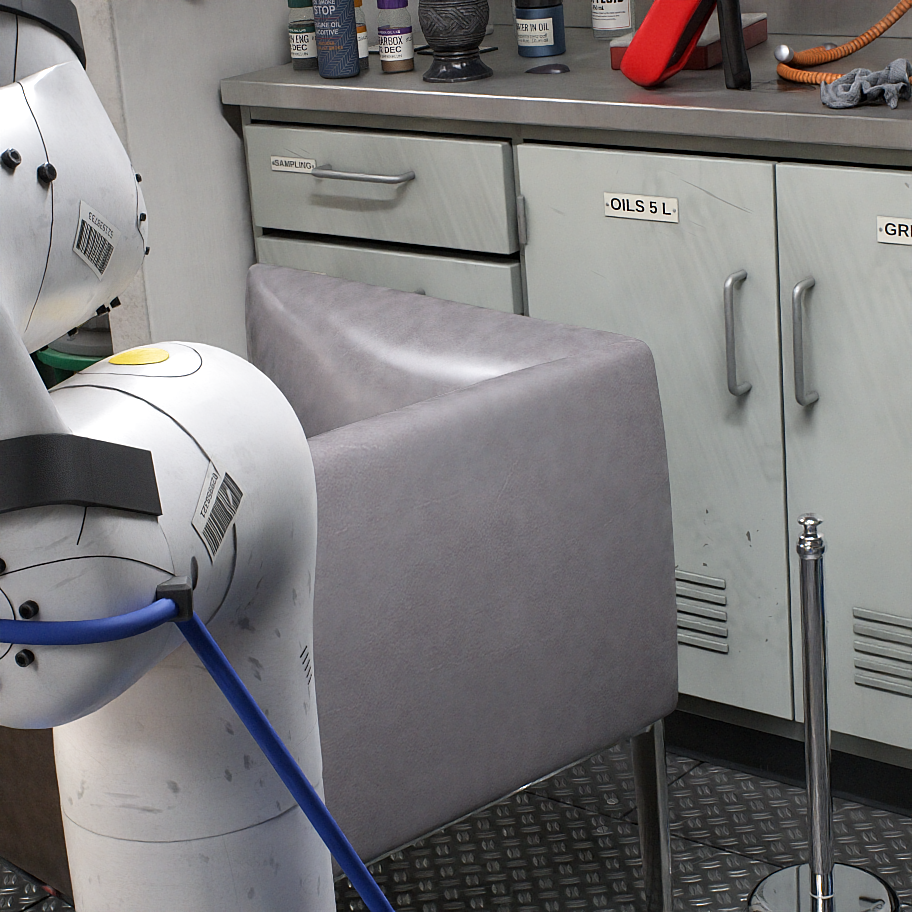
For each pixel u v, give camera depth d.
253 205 3.271
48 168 0.728
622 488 2.430
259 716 0.749
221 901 0.807
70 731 0.811
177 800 0.793
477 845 2.936
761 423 2.815
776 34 3.220
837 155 2.659
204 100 3.238
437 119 3.030
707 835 2.913
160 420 0.752
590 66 3.078
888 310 2.654
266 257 3.284
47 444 0.687
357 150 3.112
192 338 3.286
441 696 2.305
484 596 2.319
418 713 2.288
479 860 2.898
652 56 2.824
